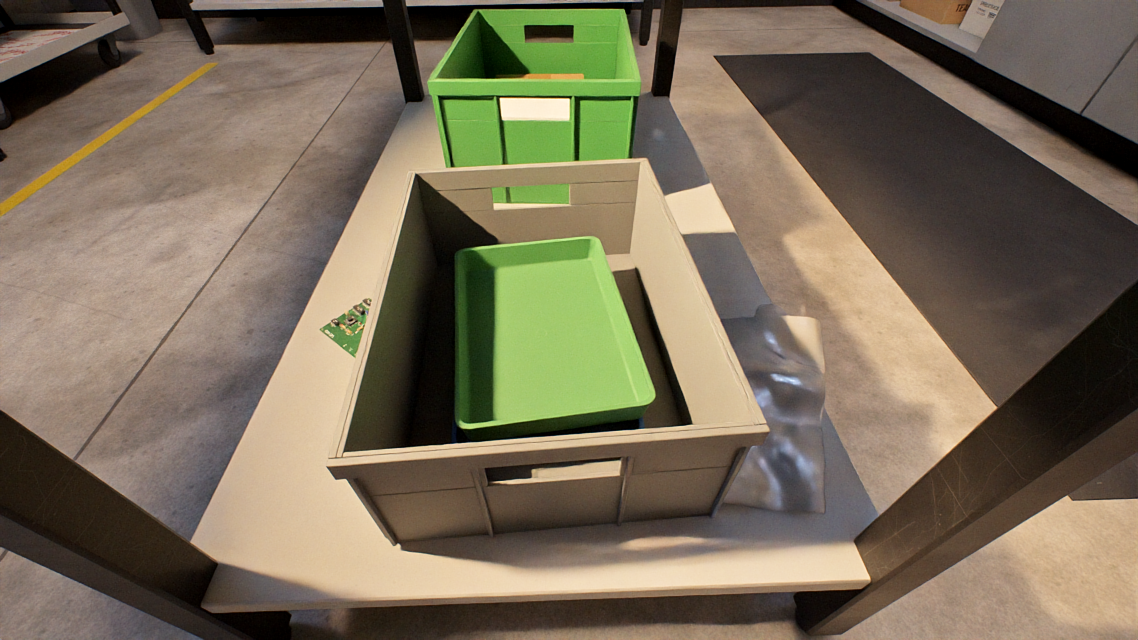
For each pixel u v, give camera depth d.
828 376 0.776
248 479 0.469
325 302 0.648
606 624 0.535
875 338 0.834
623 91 0.677
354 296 0.656
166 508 0.634
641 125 1.036
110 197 1.194
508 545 0.423
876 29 2.146
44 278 0.973
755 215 1.107
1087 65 1.254
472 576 0.405
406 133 1.020
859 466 0.665
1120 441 0.237
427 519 0.397
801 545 0.420
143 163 1.319
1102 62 1.220
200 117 1.537
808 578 0.402
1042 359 0.791
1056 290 0.910
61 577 0.575
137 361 0.814
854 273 0.957
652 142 0.978
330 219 1.114
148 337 0.854
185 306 0.910
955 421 0.714
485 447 0.324
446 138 0.742
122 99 1.652
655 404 0.520
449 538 0.428
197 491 0.650
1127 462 0.661
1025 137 1.375
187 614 0.390
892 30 2.046
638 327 0.602
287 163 1.311
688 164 0.911
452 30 2.209
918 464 0.666
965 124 1.431
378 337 0.411
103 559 0.311
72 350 0.834
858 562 0.410
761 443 0.341
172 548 0.366
